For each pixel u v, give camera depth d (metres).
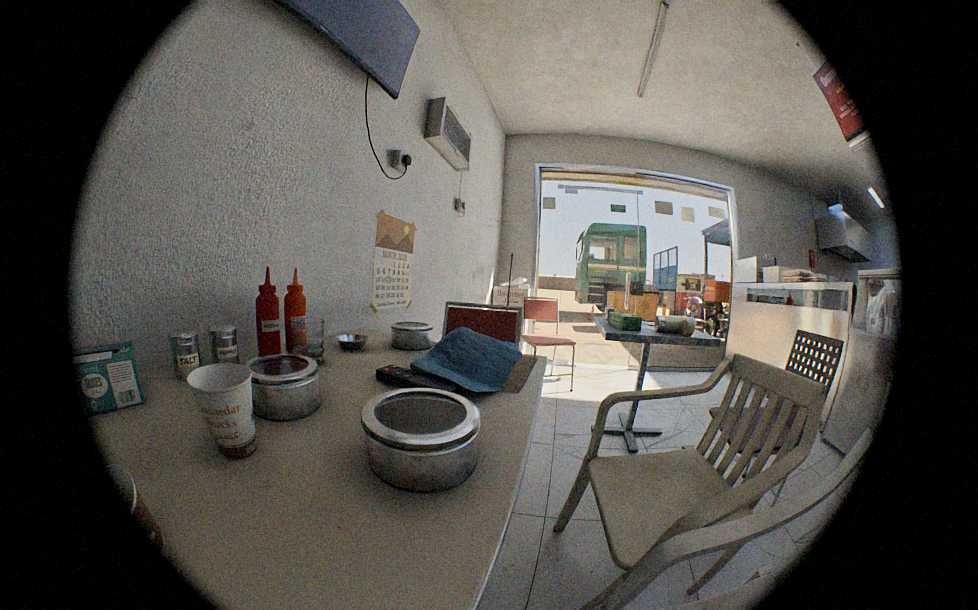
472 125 1.908
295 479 0.160
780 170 1.666
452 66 1.387
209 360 0.333
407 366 0.560
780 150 1.324
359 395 0.381
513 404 0.408
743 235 2.207
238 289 0.455
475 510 0.174
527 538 0.665
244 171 0.411
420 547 0.125
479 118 2.053
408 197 1.197
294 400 0.263
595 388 2.252
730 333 2.262
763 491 0.142
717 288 3.669
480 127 2.104
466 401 0.276
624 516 0.385
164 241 0.230
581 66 1.595
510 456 0.263
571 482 0.999
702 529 0.148
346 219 0.827
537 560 0.548
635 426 1.480
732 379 0.537
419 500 0.180
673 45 0.952
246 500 0.103
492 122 2.458
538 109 2.412
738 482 0.612
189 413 0.160
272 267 0.558
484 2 0.991
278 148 0.493
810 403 0.185
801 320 1.018
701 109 1.565
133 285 0.151
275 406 0.243
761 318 1.662
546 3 0.943
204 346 0.351
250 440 0.166
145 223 0.166
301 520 0.115
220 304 0.402
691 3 0.430
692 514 0.192
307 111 0.542
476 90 1.895
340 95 0.643
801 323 1.015
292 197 0.588
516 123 2.763
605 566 0.462
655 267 9.382
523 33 1.305
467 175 1.923
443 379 0.451
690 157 2.386
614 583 0.220
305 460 0.193
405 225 1.202
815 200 1.494
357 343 0.627
